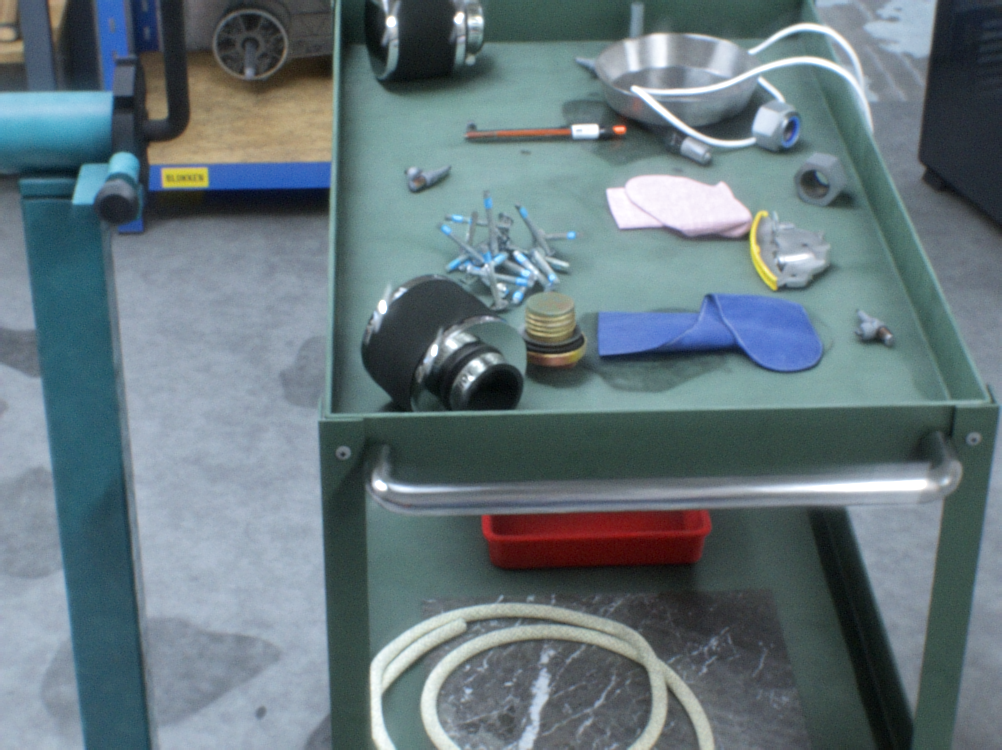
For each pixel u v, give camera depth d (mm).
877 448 1500
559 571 1975
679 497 1435
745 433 1488
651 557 1973
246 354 3208
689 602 1934
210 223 3551
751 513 2053
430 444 1480
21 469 2953
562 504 1433
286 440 3017
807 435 1492
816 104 2007
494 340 1510
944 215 3591
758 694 1829
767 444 1494
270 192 3645
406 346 1501
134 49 3847
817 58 2048
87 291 1777
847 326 1670
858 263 1754
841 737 1788
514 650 1876
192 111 3625
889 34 4223
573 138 1937
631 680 1843
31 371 3164
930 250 3490
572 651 1875
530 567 1975
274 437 3023
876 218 1813
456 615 1899
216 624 2673
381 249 1768
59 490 1874
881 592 2736
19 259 3446
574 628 1884
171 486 2921
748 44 2122
